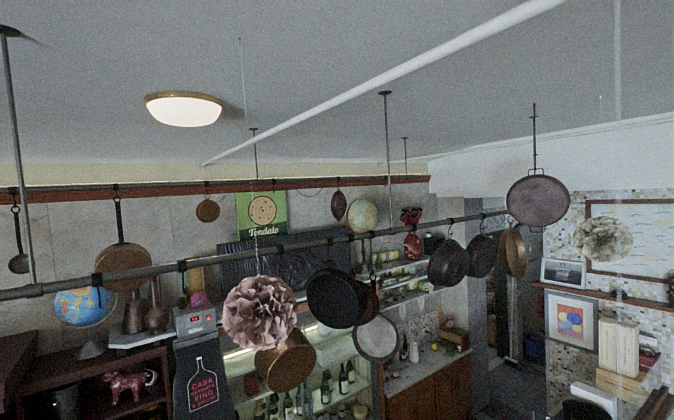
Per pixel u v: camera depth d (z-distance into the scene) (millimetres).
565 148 2778
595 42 988
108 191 2158
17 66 901
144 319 2006
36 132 1592
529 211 1779
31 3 632
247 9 698
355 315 1191
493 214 1827
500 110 1848
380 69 1097
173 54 888
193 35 793
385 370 3495
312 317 2618
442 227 4077
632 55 1117
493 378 4694
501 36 906
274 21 753
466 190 3598
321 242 1183
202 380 2050
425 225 1504
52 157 1933
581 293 2786
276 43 862
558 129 2714
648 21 873
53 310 2034
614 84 1463
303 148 2593
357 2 698
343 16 751
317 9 715
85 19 697
